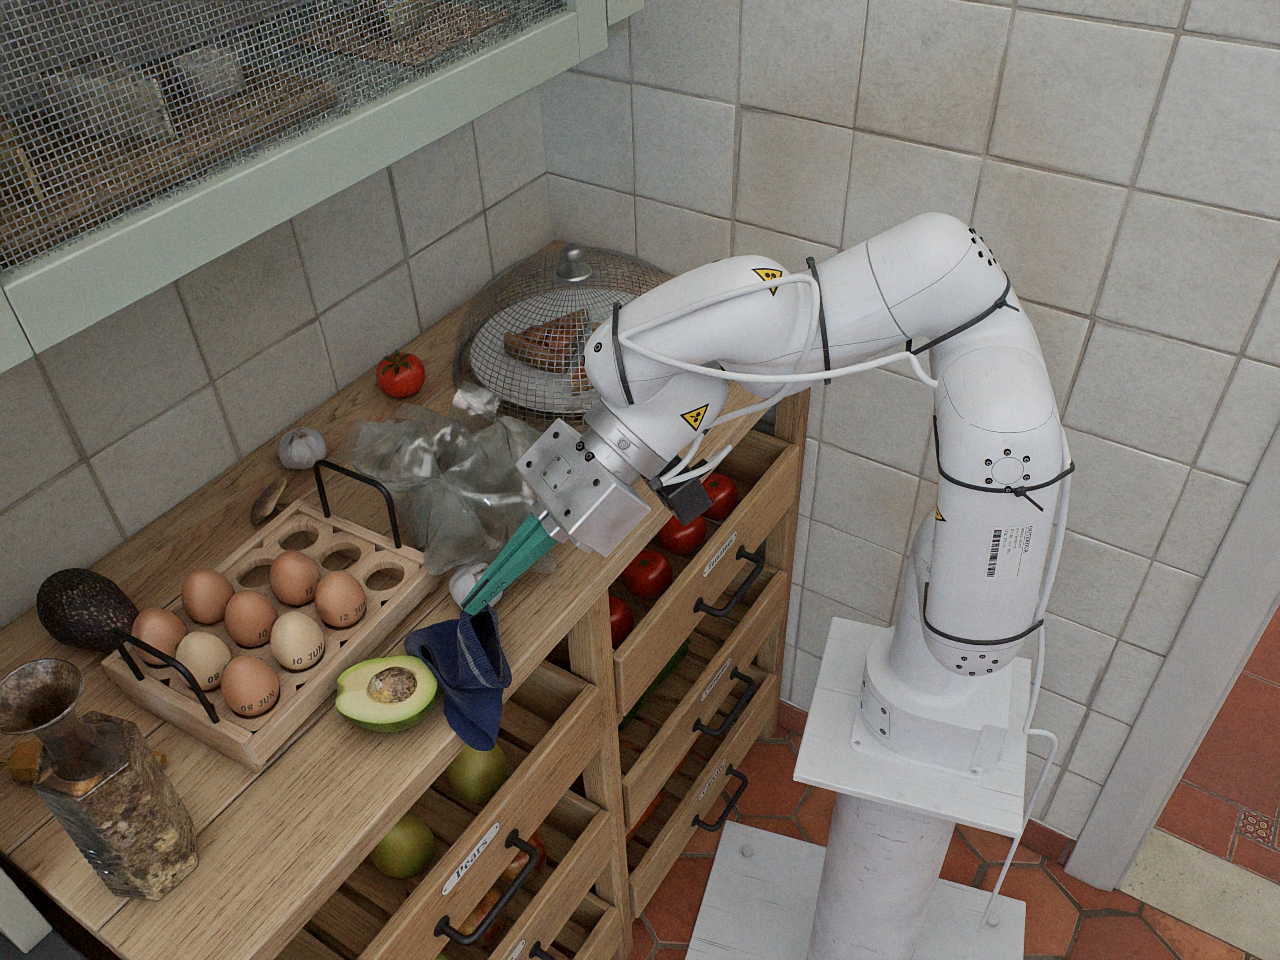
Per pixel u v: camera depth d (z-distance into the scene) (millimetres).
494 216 1407
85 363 971
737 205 1327
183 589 907
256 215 695
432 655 886
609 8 946
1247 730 1915
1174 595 1303
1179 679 1359
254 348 1135
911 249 707
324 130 724
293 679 875
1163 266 1079
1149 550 1285
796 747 1914
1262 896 1678
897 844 1118
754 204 1312
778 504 1452
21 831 819
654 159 1357
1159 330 1120
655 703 1543
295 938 1029
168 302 1023
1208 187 1012
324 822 818
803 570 1661
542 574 1015
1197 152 999
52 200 676
